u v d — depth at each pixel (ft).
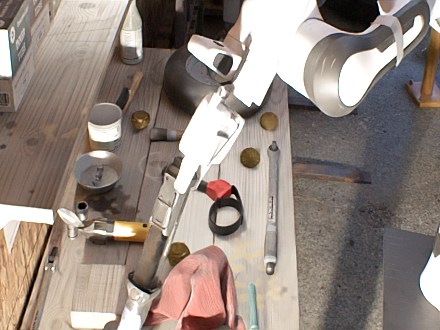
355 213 10.660
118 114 6.271
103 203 5.748
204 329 4.725
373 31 3.026
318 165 11.395
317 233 10.254
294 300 5.035
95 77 3.901
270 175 6.062
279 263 5.327
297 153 11.805
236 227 5.554
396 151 12.041
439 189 11.259
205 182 5.940
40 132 3.451
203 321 4.715
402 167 11.679
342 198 10.929
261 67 2.992
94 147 6.269
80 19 4.481
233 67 2.949
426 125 12.781
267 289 5.107
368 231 10.348
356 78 2.929
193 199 5.862
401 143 12.248
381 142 12.230
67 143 3.390
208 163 3.071
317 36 3.010
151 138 6.429
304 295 9.267
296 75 3.096
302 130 12.361
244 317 4.883
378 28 3.038
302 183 11.169
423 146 12.223
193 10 10.933
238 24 3.036
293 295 5.073
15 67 3.530
